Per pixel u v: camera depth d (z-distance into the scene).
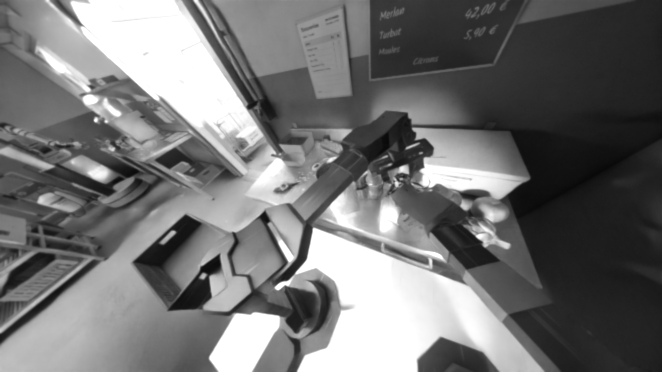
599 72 0.423
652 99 0.424
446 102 0.617
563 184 0.686
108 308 1.429
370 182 0.562
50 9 1.125
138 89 1.481
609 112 0.472
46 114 2.523
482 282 0.147
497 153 0.494
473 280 0.153
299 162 0.923
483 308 0.381
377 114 0.771
